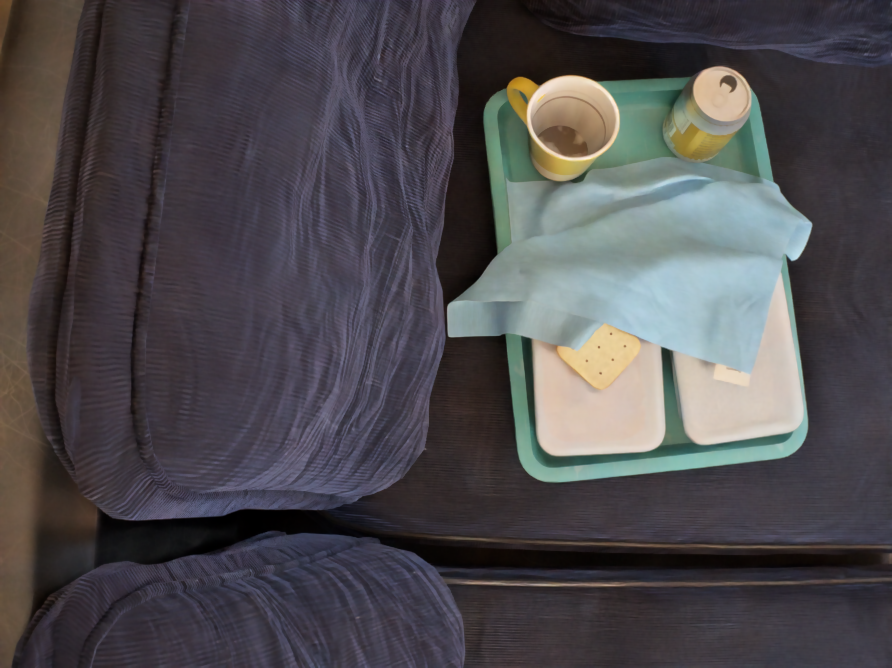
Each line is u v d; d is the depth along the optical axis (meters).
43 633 0.385
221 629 0.486
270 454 0.514
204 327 0.454
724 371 0.788
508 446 0.844
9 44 0.596
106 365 0.421
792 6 0.785
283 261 0.509
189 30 0.464
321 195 0.559
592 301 0.793
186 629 0.458
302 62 0.518
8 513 0.540
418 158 0.725
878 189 0.885
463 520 0.845
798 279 0.879
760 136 0.858
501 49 0.913
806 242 0.883
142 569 0.462
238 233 0.473
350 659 0.607
